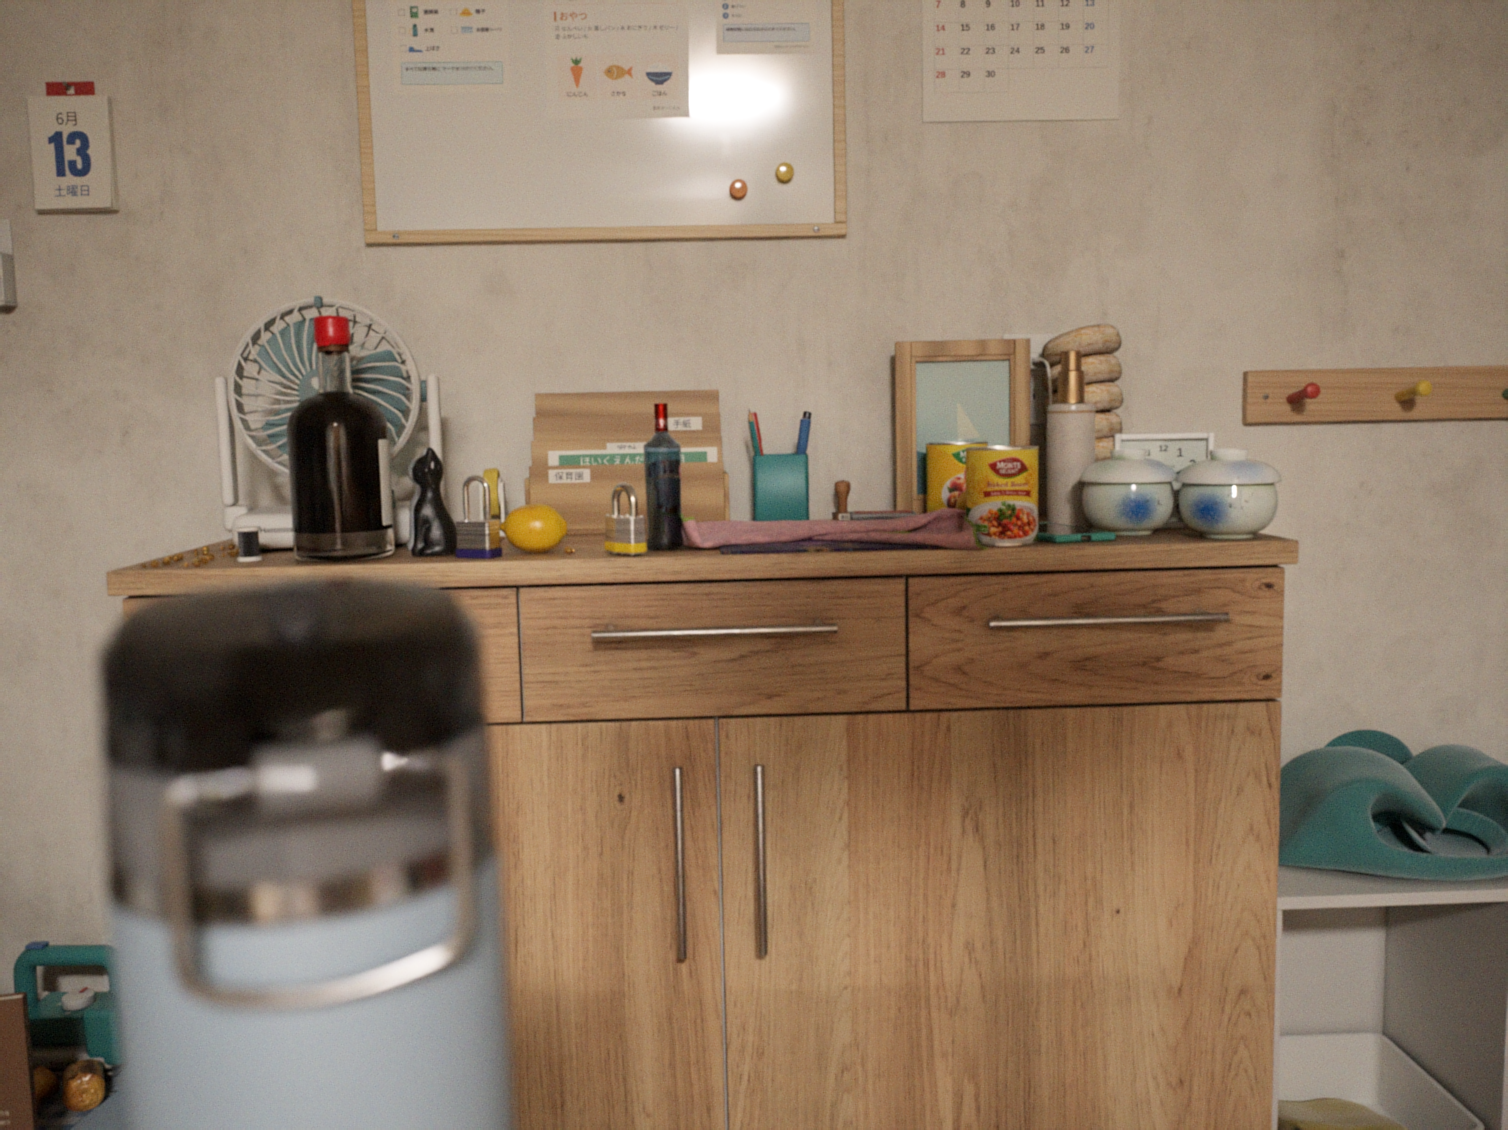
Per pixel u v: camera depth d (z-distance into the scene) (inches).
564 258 67.72
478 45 66.04
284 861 9.68
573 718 53.99
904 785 54.87
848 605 53.94
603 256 67.79
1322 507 70.77
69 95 65.80
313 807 9.24
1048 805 55.22
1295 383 69.33
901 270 68.48
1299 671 71.72
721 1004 55.61
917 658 54.30
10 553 68.22
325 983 9.84
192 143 66.35
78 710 69.26
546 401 67.48
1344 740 72.14
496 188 66.85
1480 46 68.42
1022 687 54.62
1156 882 55.78
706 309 68.29
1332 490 70.69
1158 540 55.18
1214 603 54.55
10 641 68.72
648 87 66.59
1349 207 69.06
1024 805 55.18
